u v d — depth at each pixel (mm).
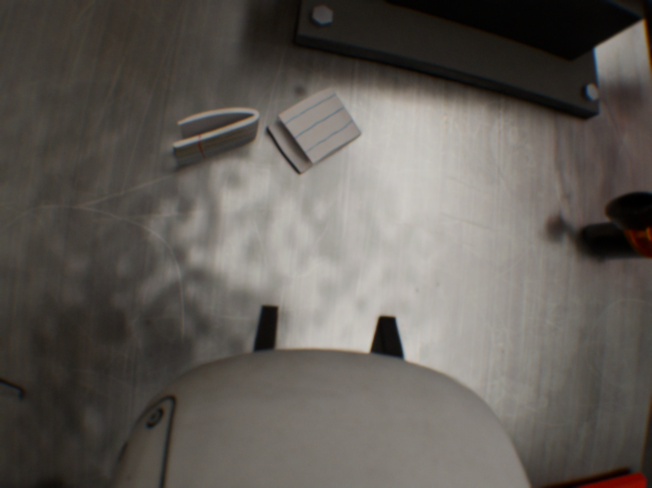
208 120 226
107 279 238
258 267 260
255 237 260
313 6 262
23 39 229
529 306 307
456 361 290
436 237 290
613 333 328
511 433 299
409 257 284
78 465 227
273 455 51
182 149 222
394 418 58
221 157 257
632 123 348
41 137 231
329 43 267
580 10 249
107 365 235
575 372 316
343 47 270
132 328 240
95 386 232
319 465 50
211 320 251
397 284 281
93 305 235
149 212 245
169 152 250
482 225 300
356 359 68
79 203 235
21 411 220
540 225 313
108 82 242
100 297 236
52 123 233
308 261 268
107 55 242
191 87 255
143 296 242
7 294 222
